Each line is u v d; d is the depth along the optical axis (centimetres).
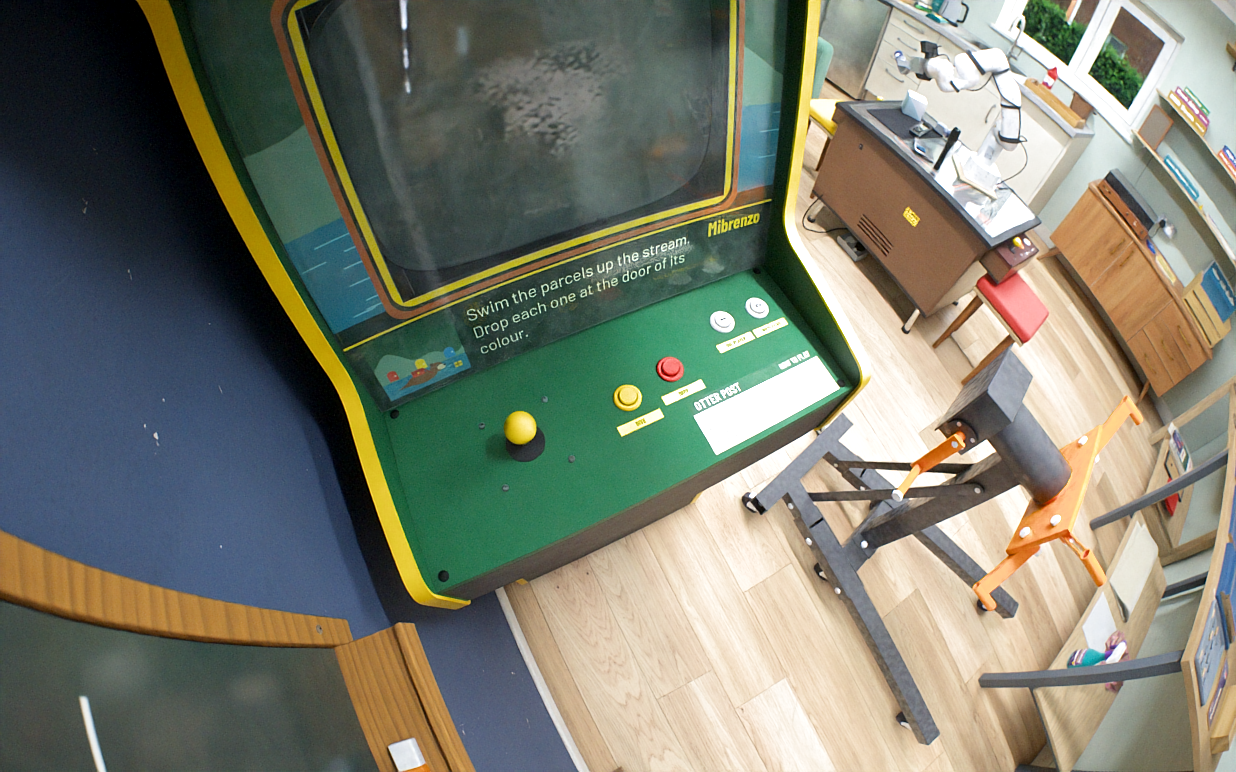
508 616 117.7
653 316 60.0
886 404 161.9
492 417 52.8
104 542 13.1
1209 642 32.0
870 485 131.5
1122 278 154.7
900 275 166.5
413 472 49.4
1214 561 42.3
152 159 23.3
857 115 149.1
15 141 7.3
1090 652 79.4
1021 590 125.7
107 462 15.2
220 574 22.4
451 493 48.5
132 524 15.8
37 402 10.4
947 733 104.4
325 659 28.4
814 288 56.2
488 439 51.5
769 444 58.4
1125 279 152.8
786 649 122.4
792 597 129.8
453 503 48.0
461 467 49.9
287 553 32.4
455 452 50.7
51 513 10.0
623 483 49.7
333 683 27.7
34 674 5.1
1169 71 77.5
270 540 30.6
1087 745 74.2
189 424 24.6
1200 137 72.2
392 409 52.8
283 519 34.1
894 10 206.9
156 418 20.9
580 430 52.4
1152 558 93.5
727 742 109.6
